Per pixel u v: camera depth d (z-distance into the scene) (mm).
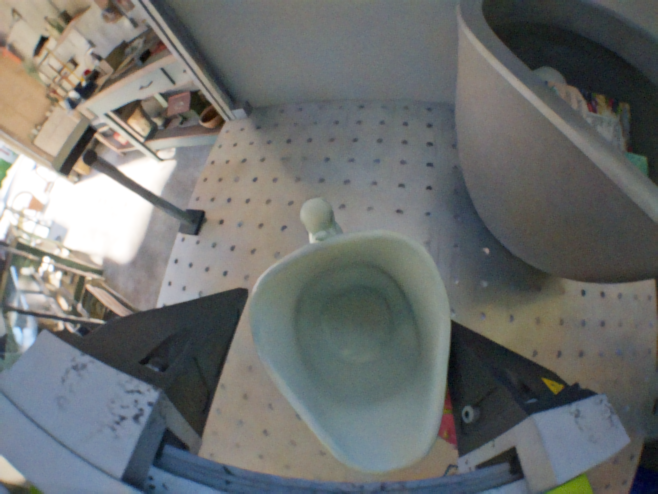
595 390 223
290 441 330
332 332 180
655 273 93
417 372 105
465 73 177
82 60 1401
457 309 341
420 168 433
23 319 923
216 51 433
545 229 168
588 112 198
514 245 243
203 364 61
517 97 119
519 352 292
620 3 112
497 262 346
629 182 74
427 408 80
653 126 155
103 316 1122
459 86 210
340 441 80
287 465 321
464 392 73
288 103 579
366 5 307
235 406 367
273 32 384
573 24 171
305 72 477
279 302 108
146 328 58
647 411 158
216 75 499
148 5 273
